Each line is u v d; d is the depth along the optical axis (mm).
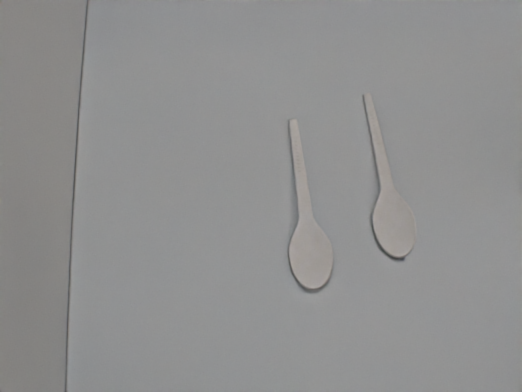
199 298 732
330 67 828
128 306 731
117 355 712
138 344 716
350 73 824
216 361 707
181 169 786
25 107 634
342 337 712
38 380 622
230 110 811
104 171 788
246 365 705
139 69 836
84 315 728
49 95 708
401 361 700
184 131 803
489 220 752
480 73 820
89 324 725
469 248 741
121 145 800
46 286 666
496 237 745
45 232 674
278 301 728
